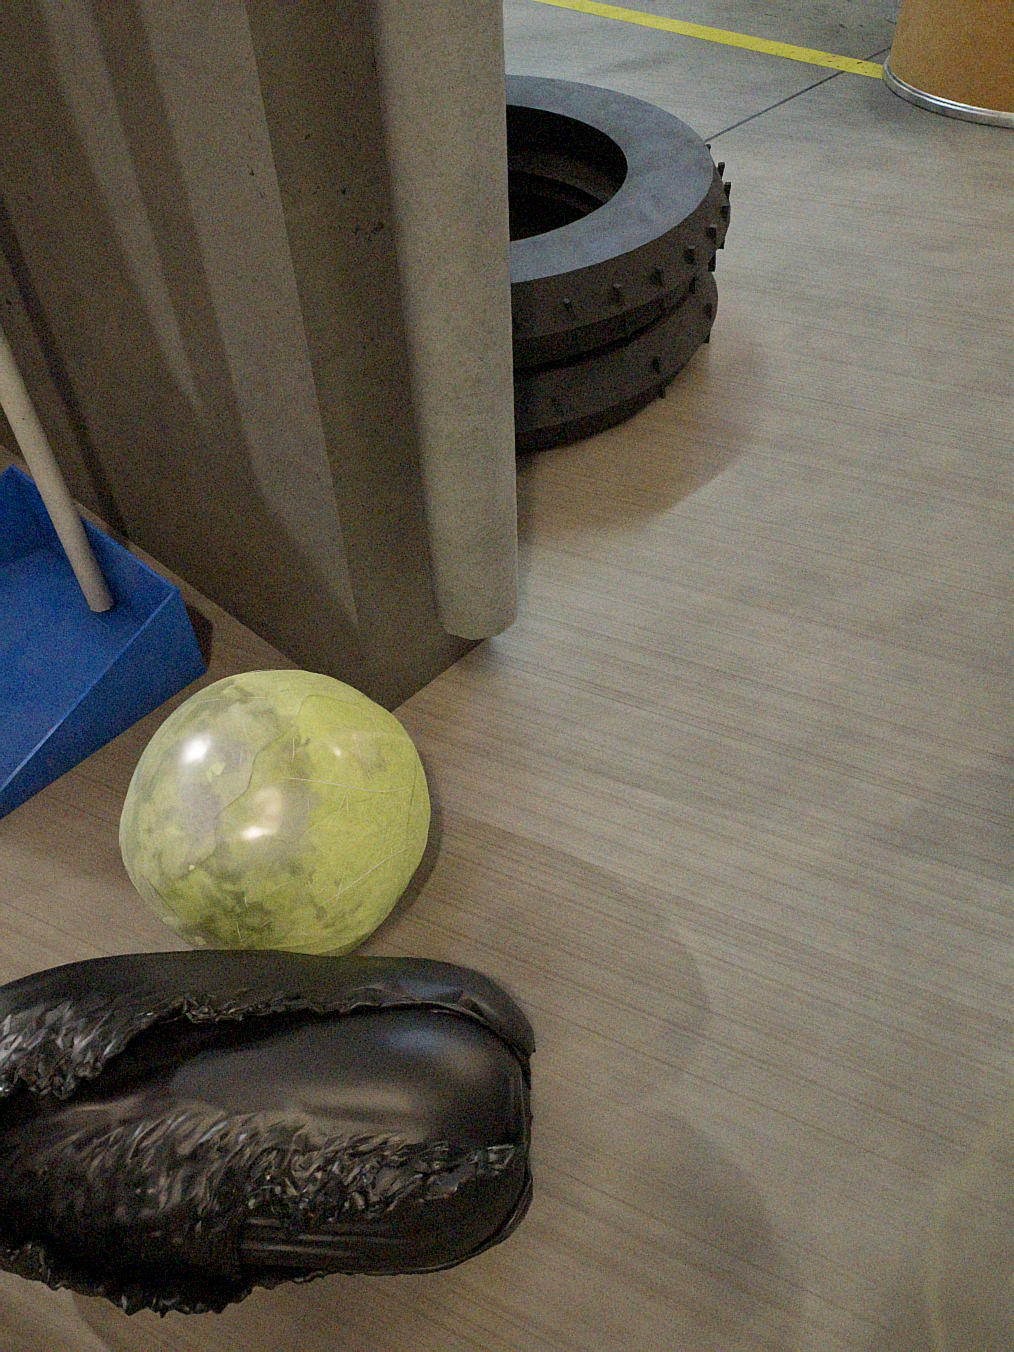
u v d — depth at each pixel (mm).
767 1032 587
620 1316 494
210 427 669
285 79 456
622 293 864
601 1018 595
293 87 460
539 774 717
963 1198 525
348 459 599
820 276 1199
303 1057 454
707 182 957
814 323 1126
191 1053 460
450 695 770
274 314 542
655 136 1020
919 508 904
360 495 622
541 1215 525
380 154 512
